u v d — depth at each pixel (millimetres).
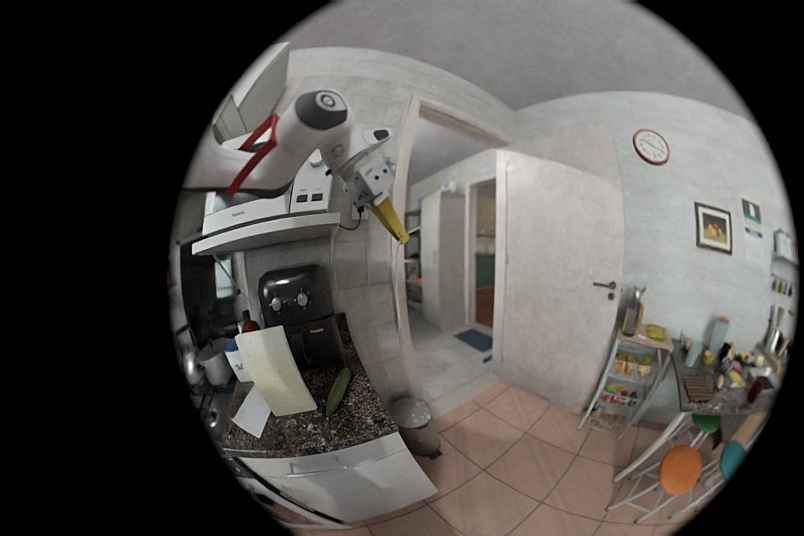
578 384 1089
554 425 1032
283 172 101
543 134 1024
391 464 285
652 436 550
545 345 1283
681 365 439
